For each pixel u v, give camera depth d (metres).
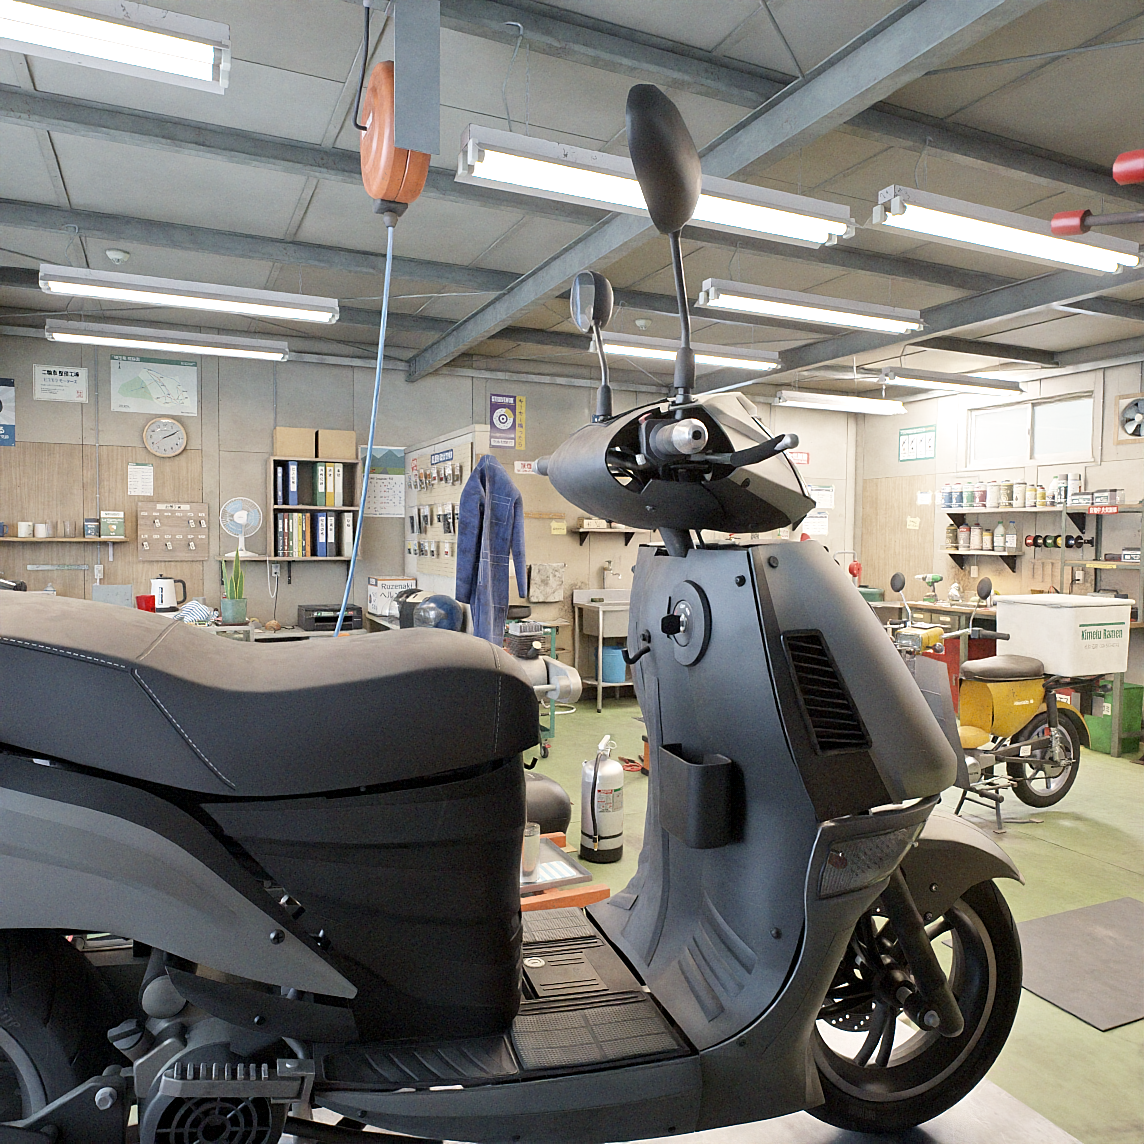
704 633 1.058
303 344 6.122
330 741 0.896
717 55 2.470
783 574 1.047
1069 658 4.081
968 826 1.322
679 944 1.136
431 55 2.073
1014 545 6.618
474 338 5.002
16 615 0.860
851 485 8.275
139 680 0.843
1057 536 6.296
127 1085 0.922
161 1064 0.914
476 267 4.483
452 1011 0.984
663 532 1.171
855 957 1.364
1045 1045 2.339
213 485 5.906
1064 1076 2.205
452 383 6.584
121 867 0.810
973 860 1.273
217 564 5.939
